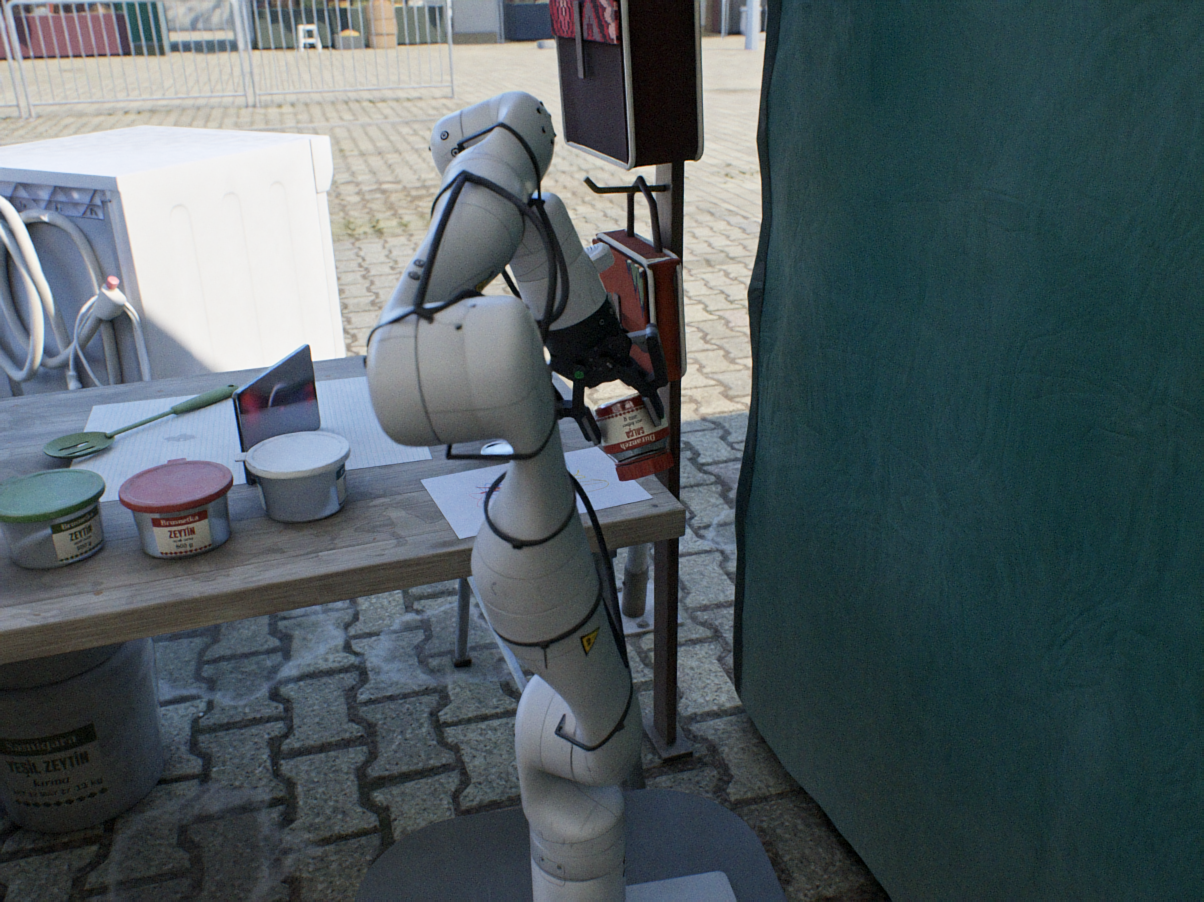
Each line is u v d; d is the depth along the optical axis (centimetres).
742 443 306.0
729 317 419.0
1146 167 91.0
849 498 145.6
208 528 122.3
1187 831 97.3
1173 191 88.8
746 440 172.3
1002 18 106.0
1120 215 94.0
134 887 159.0
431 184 701.7
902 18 118.8
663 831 126.4
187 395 170.8
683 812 129.3
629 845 124.5
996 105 108.5
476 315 65.8
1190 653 94.6
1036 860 119.9
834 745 158.4
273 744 188.7
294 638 218.4
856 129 128.7
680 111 132.0
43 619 111.0
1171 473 94.1
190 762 184.3
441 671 207.4
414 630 221.0
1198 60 85.3
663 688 181.2
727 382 352.1
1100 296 97.8
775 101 147.3
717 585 235.1
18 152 241.8
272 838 167.9
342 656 212.3
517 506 73.8
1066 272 99.4
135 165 222.1
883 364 134.2
